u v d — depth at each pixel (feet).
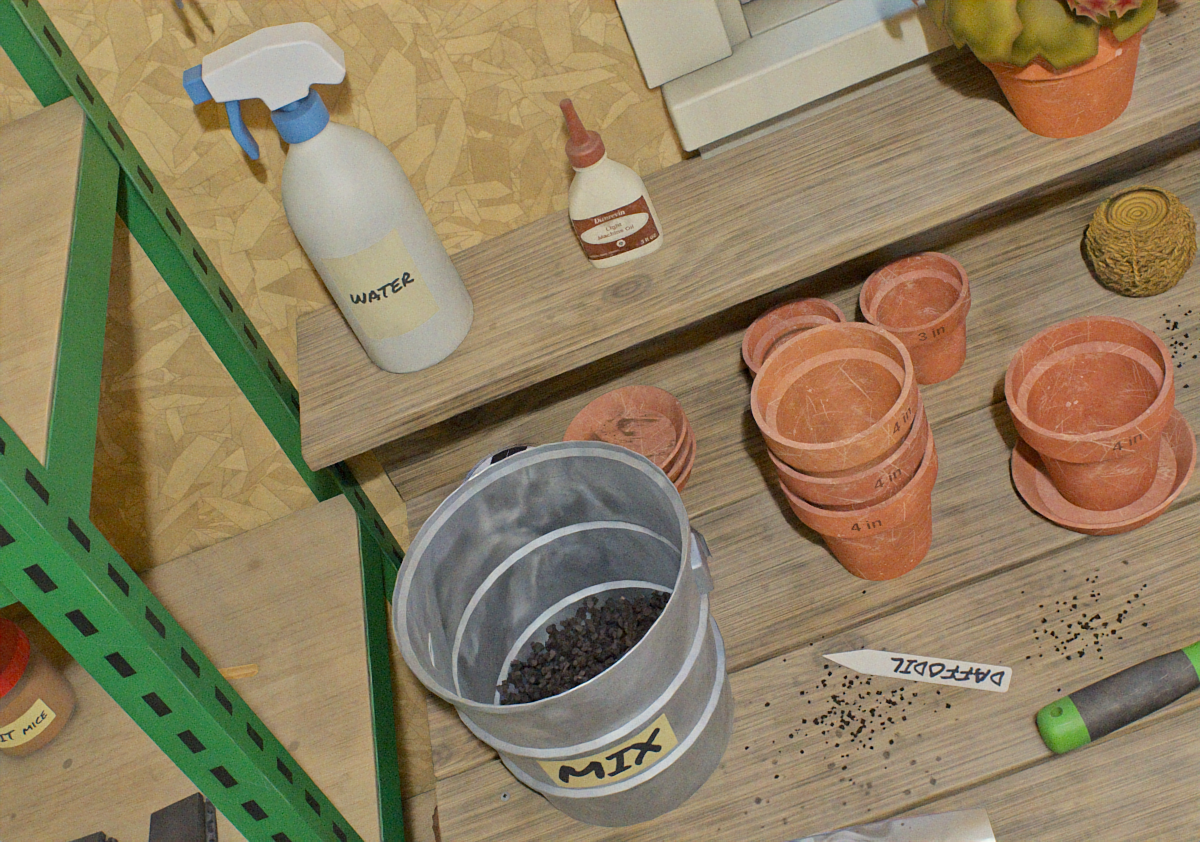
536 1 3.660
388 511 4.620
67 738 4.248
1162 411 3.457
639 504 3.568
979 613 3.652
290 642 4.202
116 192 3.518
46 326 3.019
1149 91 3.584
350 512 4.443
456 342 3.795
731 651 3.811
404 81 3.735
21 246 3.237
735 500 4.124
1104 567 3.621
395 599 3.435
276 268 4.013
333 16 3.601
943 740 3.477
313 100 3.429
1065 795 3.302
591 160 3.613
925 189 3.623
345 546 4.363
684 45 3.736
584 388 4.343
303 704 4.049
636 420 4.265
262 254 3.980
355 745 3.908
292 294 4.073
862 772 3.493
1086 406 3.780
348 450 3.763
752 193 3.816
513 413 4.359
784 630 3.799
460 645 3.616
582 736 3.278
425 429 4.343
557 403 4.362
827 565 3.879
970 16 3.281
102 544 2.831
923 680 3.578
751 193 3.817
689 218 3.834
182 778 4.025
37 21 3.401
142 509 4.458
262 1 3.549
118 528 4.489
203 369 4.179
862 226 3.614
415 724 5.264
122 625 2.822
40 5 3.450
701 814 3.559
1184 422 3.703
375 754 3.879
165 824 3.854
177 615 4.409
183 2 3.520
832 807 3.463
